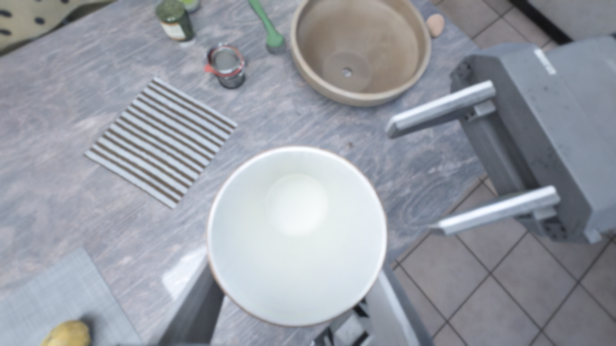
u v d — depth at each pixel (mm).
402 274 1180
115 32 579
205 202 497
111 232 470
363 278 107
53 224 467
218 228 108
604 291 1231
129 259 461
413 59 508
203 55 581
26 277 442
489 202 146
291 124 554
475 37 1579
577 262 1258
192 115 540
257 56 591
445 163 557
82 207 478
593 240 121
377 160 547
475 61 150
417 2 671
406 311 84
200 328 88
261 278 125
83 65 552
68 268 448
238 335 443
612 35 144
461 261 1216
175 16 511
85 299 438
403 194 532
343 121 565
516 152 150
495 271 1216
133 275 455
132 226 476
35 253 452
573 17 1435
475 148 175
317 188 202
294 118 558
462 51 640
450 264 1209
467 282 1193
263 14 579
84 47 564
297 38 496
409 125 148
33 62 546
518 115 134
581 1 1373
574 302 1206
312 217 203
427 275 1188
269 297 114
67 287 441
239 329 446
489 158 165
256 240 152
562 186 123
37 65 544
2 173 483
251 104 559
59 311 431
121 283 450
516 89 130
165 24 514
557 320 1180
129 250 465
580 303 1207
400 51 542
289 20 625
